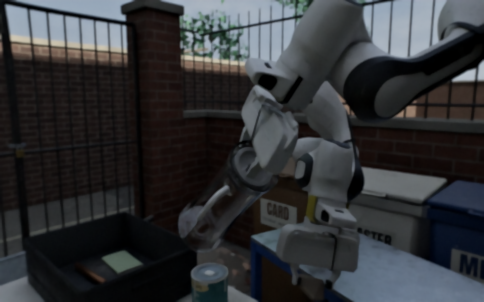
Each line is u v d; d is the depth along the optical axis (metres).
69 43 4.547
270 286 2.138
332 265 0.792
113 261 1.231
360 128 2.317
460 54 0.528
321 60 0.550
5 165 4.187
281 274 2.058
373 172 1.944
